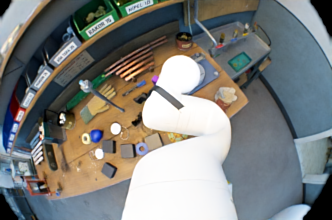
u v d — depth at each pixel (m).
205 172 0.065
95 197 1.218
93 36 0.301
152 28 0.611
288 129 1.045
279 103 1.155
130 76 0.574
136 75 0.622
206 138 0.102
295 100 0.815
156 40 0.629
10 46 0.083
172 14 0.573
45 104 0.558
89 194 1.240
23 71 0.278
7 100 0.257
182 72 0.211
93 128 0.568
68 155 0.542
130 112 0.561
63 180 0.492
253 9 0.669
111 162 0.498
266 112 1.223
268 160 1.014
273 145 1.058
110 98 0.589
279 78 0.990
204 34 0.795
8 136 0.244
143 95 0.521
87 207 1.156
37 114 0.550
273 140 1.080
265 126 1.172
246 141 1.181
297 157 0.826
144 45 0.670
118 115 0.567
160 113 0.198
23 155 0.591
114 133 0.530
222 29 0.819
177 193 0.052
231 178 1.074
